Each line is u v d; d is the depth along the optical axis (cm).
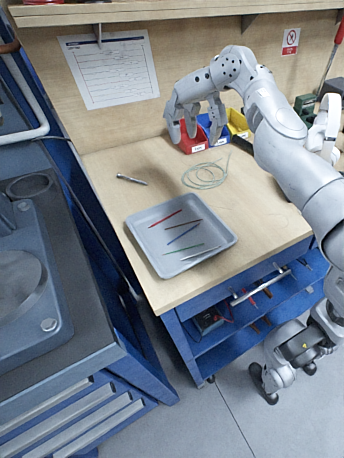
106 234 104.2
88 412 63.4
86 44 56.8
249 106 36.6
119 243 111.3
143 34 61.2
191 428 107.1
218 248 53.2
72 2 51.5
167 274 48.4
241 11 60.0
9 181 69.0
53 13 44.1
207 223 57.6
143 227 55.7
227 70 40.5
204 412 110.9
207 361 109.9
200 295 50.9
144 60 64.8
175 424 107.7
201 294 50.8
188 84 43.8
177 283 47.7
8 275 44.0
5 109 60.2
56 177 71.6
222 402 113.6
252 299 89.7
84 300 48.8
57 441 61.1
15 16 42.1
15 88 60.8
